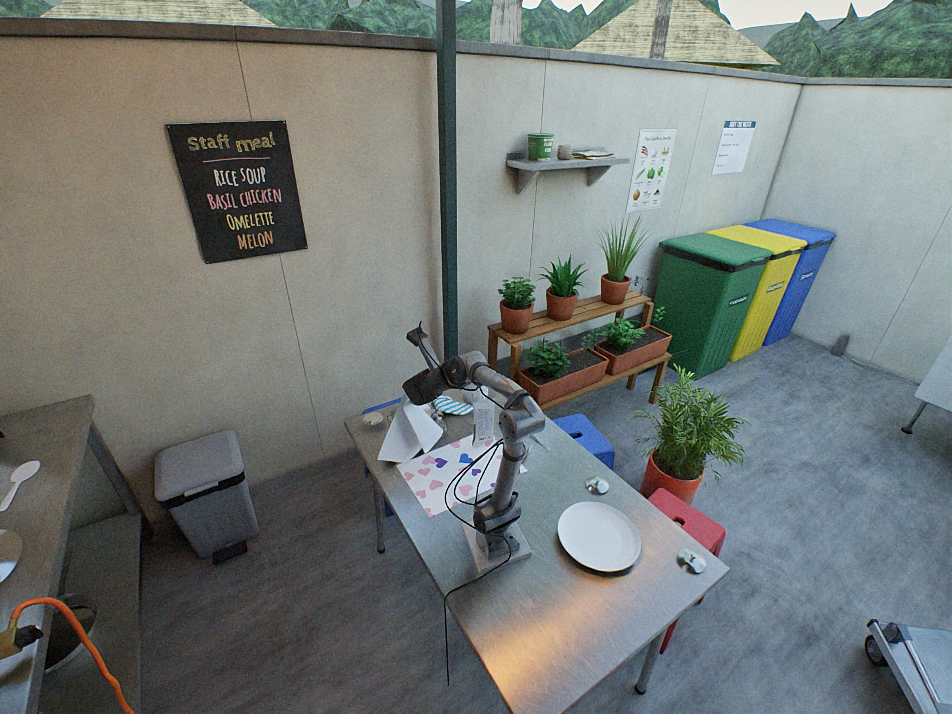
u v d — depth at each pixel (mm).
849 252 3330
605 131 2466
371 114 1780
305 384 2167
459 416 1623
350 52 1641
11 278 1400
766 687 1485
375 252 2058
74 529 1864
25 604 881
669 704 1447
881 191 3064
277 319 1950
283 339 2005
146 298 1641
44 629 895
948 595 1757
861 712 1409
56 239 1421
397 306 2252
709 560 1116
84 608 1494
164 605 1714
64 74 1261
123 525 1806
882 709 1414
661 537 1177
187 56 1397
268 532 2027
